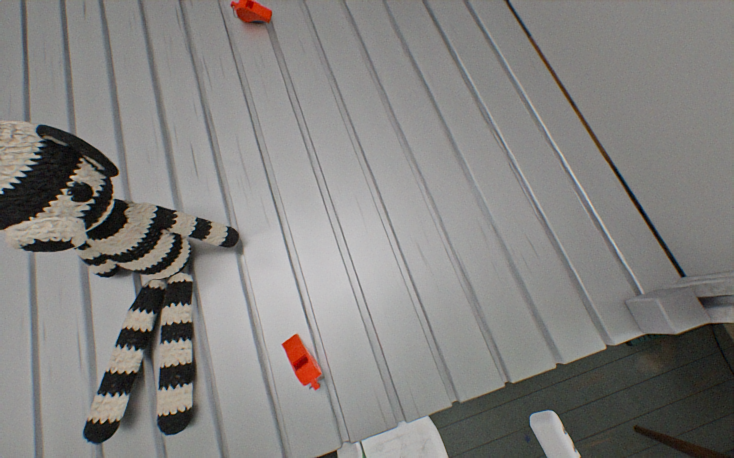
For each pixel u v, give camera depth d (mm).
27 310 331
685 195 307
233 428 296
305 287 345
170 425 275
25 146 186
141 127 394
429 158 375
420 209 357
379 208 371
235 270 340
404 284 333
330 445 291
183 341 303
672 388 950
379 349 326
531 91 400
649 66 302
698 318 284
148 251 281
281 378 308
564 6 366
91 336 330
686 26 267
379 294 330
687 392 946
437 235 347
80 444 295
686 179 302
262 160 379
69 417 302
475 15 443
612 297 325
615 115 349
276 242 348
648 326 305
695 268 318
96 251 289
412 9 443
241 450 291
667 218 329
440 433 926
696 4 257
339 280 335
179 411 280
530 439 917
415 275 335
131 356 295
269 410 300
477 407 944
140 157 382
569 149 375
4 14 453
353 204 360
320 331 320
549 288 329
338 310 326
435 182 366
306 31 435
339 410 310
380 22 437
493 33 428
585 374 965
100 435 272
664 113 303
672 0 271
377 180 368
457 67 427
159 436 302
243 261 355
